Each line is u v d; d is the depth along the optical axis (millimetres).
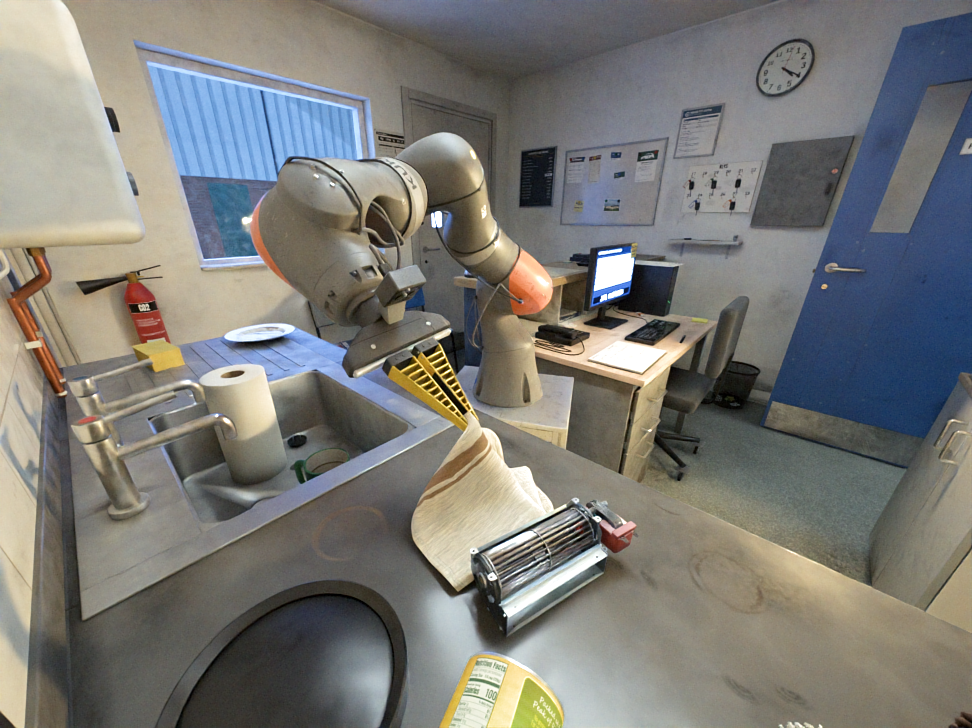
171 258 1919
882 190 1759
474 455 416
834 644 334
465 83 2938
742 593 380
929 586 950
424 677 311
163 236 1873
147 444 474
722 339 1570
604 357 1498
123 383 853
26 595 317
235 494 740
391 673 301
